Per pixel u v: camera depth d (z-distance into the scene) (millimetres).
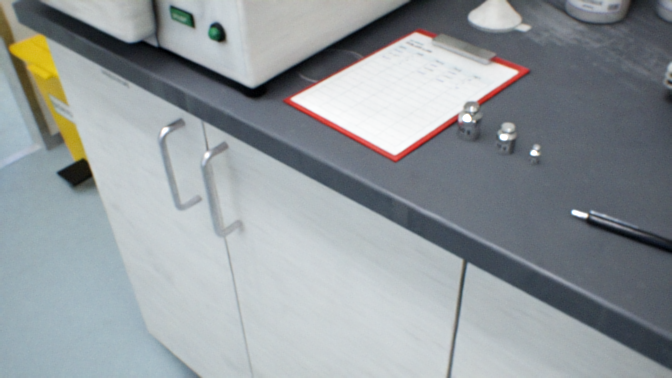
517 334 587
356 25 765
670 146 600
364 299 736
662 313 450
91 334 1574
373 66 729
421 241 612
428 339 690
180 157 870
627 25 797
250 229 839
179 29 707
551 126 632
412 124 636
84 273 1734
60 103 1889
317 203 700
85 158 2031
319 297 807
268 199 767
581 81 696
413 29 807
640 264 487
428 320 671
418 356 721
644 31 783
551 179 568
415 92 682
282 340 955
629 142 607
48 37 887
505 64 725
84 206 1952
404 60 737
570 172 575
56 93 1865
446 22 819
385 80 704
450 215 536
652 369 500
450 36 789
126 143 970
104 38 815
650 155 591
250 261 889
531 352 586
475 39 781
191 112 723
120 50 788
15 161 2143
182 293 1148
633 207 536
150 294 1280
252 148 732
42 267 1757
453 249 539
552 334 555
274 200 759
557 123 636
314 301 822
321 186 678
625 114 644
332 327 825
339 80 707
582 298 470
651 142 606
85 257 1781
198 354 1269
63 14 877
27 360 1520
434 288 636
